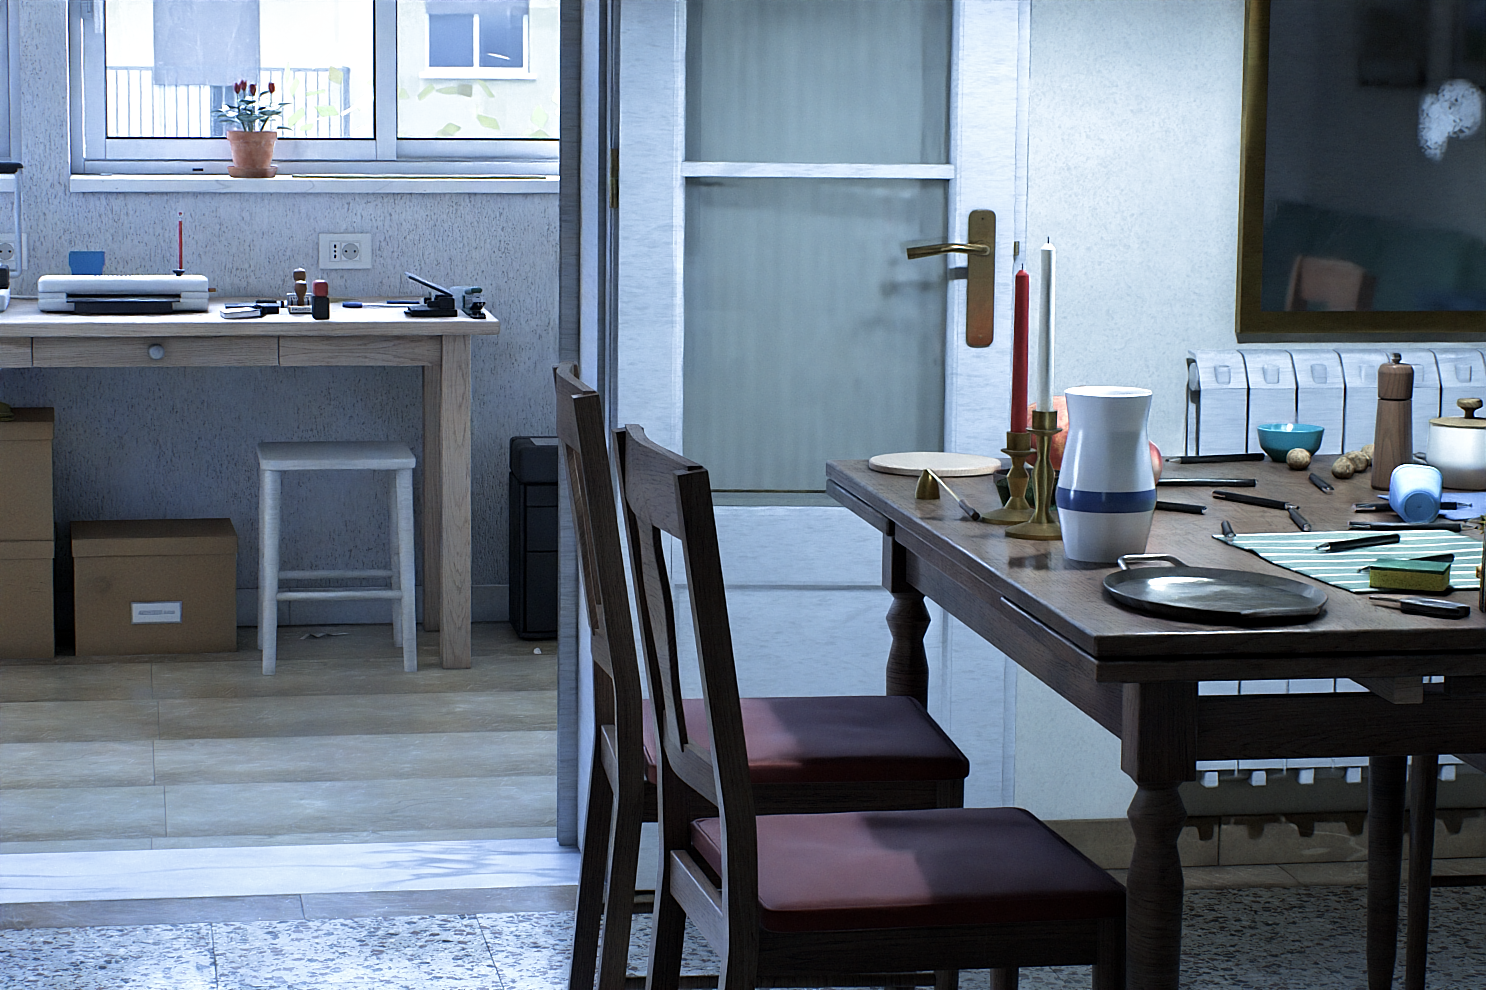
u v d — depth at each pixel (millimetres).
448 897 5493
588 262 5601
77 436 7776
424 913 5394
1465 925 5392
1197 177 5598
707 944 5232
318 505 7888
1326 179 5610
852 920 3659
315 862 5708
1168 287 5614
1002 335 5415
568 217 5700
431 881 5592
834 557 5454
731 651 3608
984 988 5012
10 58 7816
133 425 7794
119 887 5532
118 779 6306
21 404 7746
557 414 4468
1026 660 4149
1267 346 5656
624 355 5400
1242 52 5582
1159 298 5614
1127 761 3658
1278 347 5659
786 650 5476
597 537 4300
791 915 3645
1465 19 5613
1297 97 5583
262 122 7827
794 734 4488
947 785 4379
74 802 6120
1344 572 3919
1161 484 4647
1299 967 5142
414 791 6235
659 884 4026
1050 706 5676
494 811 6086
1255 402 5561
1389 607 3708
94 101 7863
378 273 7841
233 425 7832
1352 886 5627
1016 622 3844
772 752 4398
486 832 5930
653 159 5361
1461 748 3702
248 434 7840
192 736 6685
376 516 7914
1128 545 3992
